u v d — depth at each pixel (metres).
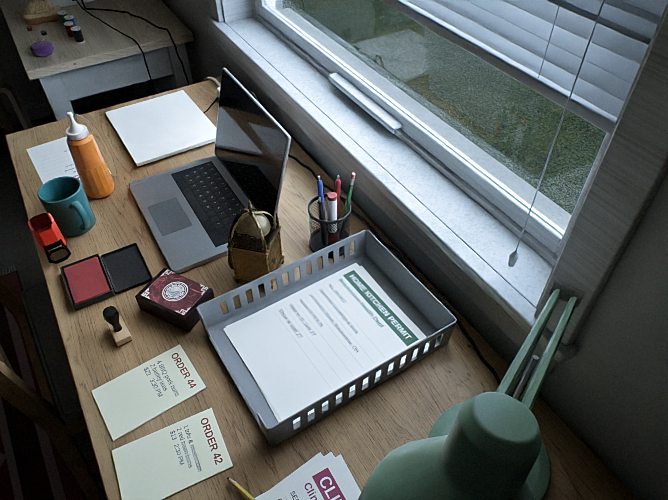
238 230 0.909
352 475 0.742
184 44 1.794
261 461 0.756
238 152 1.129
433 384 0.840
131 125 1.348
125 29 1.777
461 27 0.742
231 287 0.983
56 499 1.430
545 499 0.717
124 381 0.846
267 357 0.870
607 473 0.740
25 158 1.271
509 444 0.306
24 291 1.333
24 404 1.016
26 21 1.797
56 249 1.050
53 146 1.304
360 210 1.130
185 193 1.152
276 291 0.956
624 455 0.737
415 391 0.831
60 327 0.923
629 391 0.684
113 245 1.063
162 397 0.825
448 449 0.337
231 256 0.942
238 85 1.071
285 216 1.119
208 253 1.026
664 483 0.691
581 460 0.753
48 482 1.462
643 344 0.636
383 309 0.937
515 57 0.679
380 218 1.115
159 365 0.866
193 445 0.771
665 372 0.623
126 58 1.745
